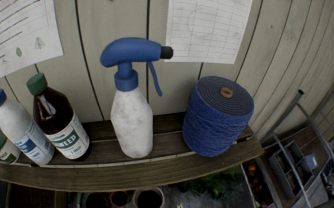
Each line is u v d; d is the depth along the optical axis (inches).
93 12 7.58
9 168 8.39
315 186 56.90
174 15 9.25
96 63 10.84
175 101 16.63
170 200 34.69
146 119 9.60
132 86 7.73
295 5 8.10
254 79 16.73
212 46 11.99
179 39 10.94
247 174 45.72
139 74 12.85
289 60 15.09
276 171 26.99
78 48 9.30
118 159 12.70
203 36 11.07
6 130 5.76
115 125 9.56
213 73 14.67
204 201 34.66
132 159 13.09
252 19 10.14
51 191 25.95
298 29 10.83
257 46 12.72
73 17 7.26
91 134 14.36
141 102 8.91
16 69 7.62
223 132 10.09
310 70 18.06
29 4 4.45
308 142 34.50
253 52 13.31
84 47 9.42
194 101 10.80
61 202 25.65
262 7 9.01
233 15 9.69
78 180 10.44
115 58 6.35
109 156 12.79
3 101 5.43
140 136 10.34
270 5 8.72
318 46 13.23
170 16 9.26
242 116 9.09
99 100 13.87
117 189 10.60
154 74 7.58
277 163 26.66
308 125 41.34
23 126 7.33
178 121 16.85
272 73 16.54
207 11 9.29
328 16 7.75
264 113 24.99
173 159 13.26
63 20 7.08
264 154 31.91
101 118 15.89
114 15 8.29
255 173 46.82
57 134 8.20
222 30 10.81
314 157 29.13
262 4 8.75
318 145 33.58
